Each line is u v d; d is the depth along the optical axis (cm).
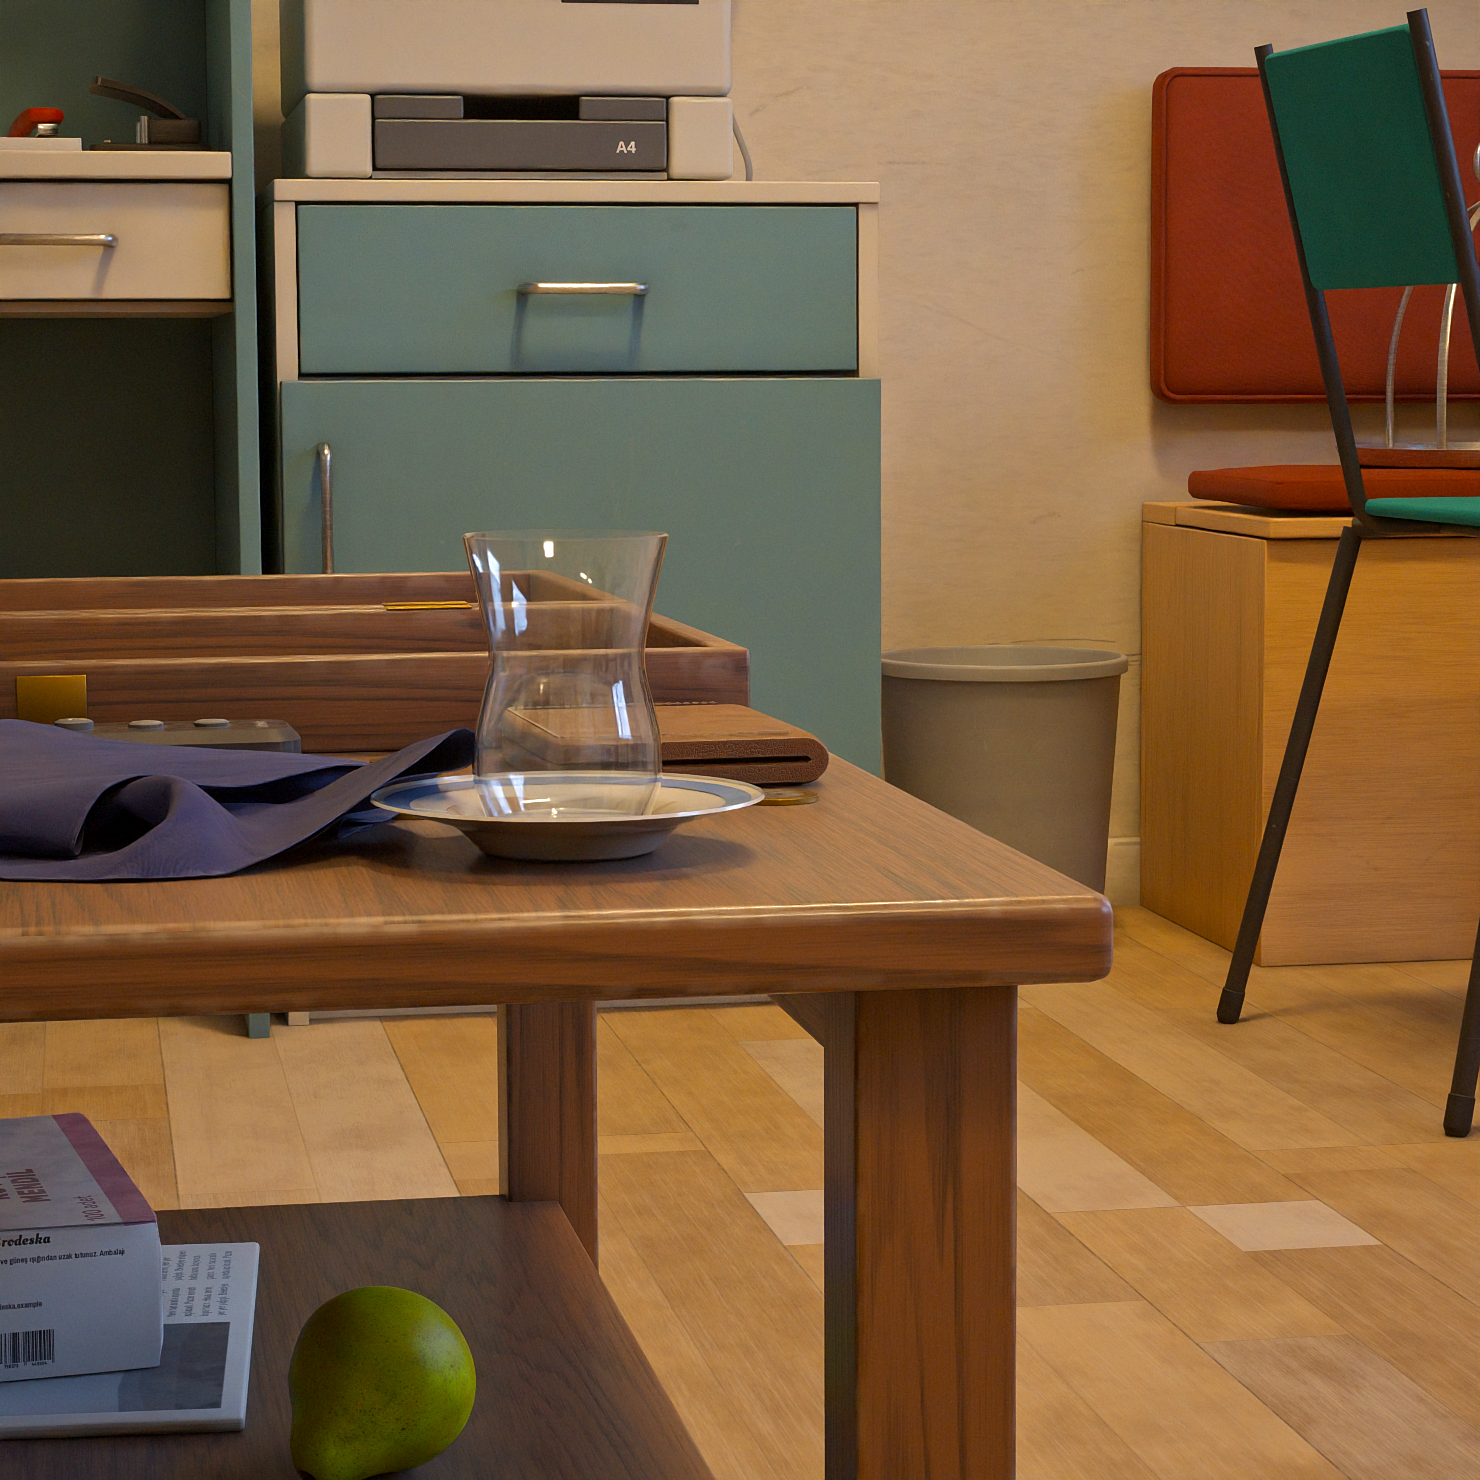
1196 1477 182.1
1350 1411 193.4
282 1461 134.6
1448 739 334.8
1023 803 337.6
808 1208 240.0
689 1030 303.8
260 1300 157.7
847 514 308.8
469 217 302.0
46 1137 159.8
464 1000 90.2
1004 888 94.1
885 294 361.7
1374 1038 298.9
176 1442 137.1
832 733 310.5
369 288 301.1
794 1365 202.7
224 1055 293.7
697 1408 194.5
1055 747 337.6
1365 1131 263.1
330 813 102.3
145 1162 254.7
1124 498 368.5
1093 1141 260.1
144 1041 299.9
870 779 118.5
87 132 342.6
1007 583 367.1
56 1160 155.2
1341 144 278.2
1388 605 332.3
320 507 300.5
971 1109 95.4
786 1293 218.3
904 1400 95.9
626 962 90.7
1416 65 261.9
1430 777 334.8
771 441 306.9
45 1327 143.1
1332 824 333.5
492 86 305.5
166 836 96.6
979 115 361.6
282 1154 257.1
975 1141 95.5
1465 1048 261.1
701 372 357.3
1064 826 339.5
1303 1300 216.1
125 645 148.7
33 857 100.0
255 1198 243.6
